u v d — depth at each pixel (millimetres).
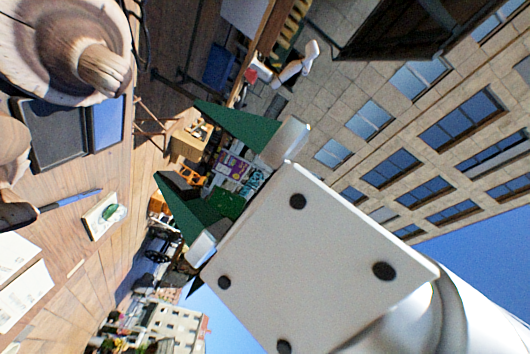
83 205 297
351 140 7637
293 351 61
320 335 58
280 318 62
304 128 70
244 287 67
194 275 6470
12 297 244
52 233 259
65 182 235
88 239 369
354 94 6430
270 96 6794
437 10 1658
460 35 1771
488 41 5124
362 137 7653
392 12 3318
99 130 229
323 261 56
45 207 217
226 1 2016
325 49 5655
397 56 2334
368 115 7015
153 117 1430
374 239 50
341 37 5418
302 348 60
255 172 9483
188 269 6086
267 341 65
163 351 6093
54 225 255
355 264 53
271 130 79
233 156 9194
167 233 4575
